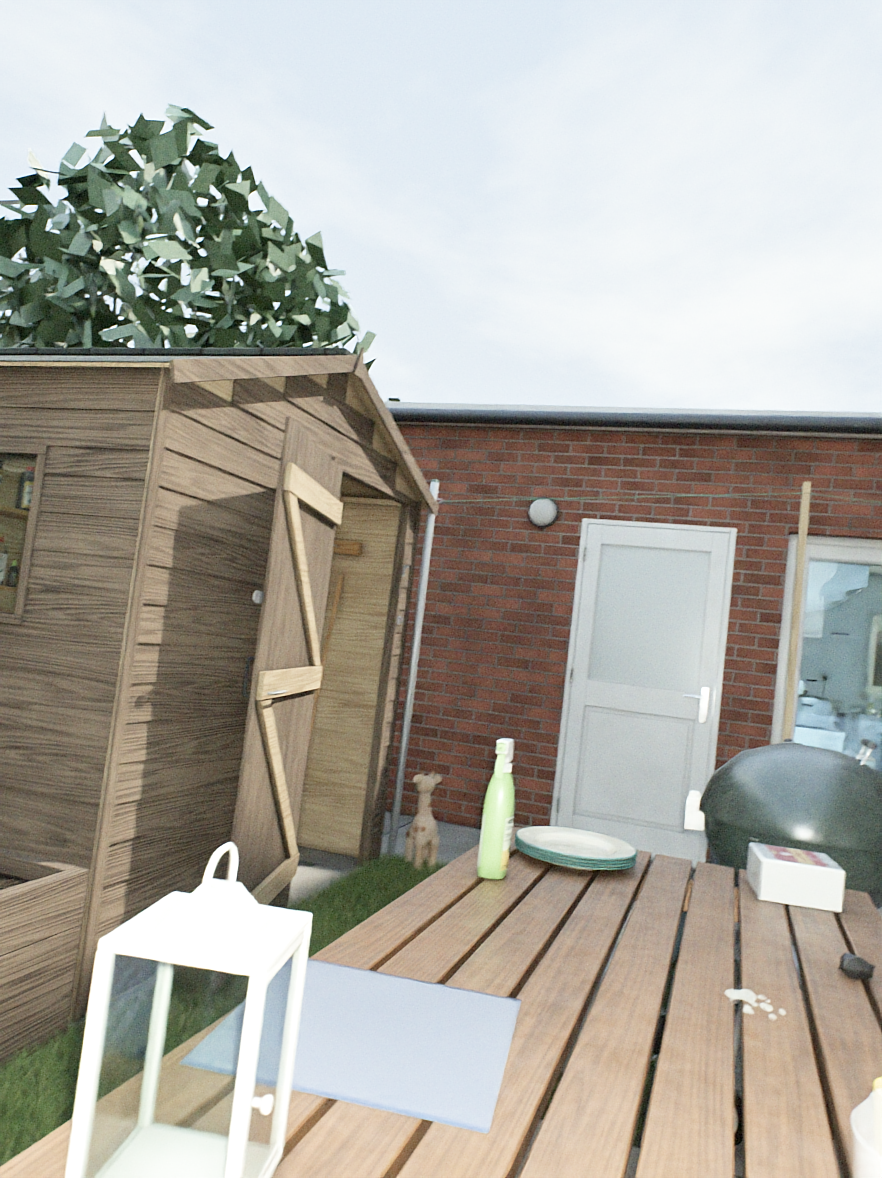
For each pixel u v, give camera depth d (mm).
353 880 3948
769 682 5054
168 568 2639
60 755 2528
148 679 2586
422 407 5872
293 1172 724
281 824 3221
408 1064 925
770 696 5044
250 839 2848
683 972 1301
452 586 5738
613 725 5318
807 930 1593
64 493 2618
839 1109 939
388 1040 974
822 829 2201
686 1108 903
